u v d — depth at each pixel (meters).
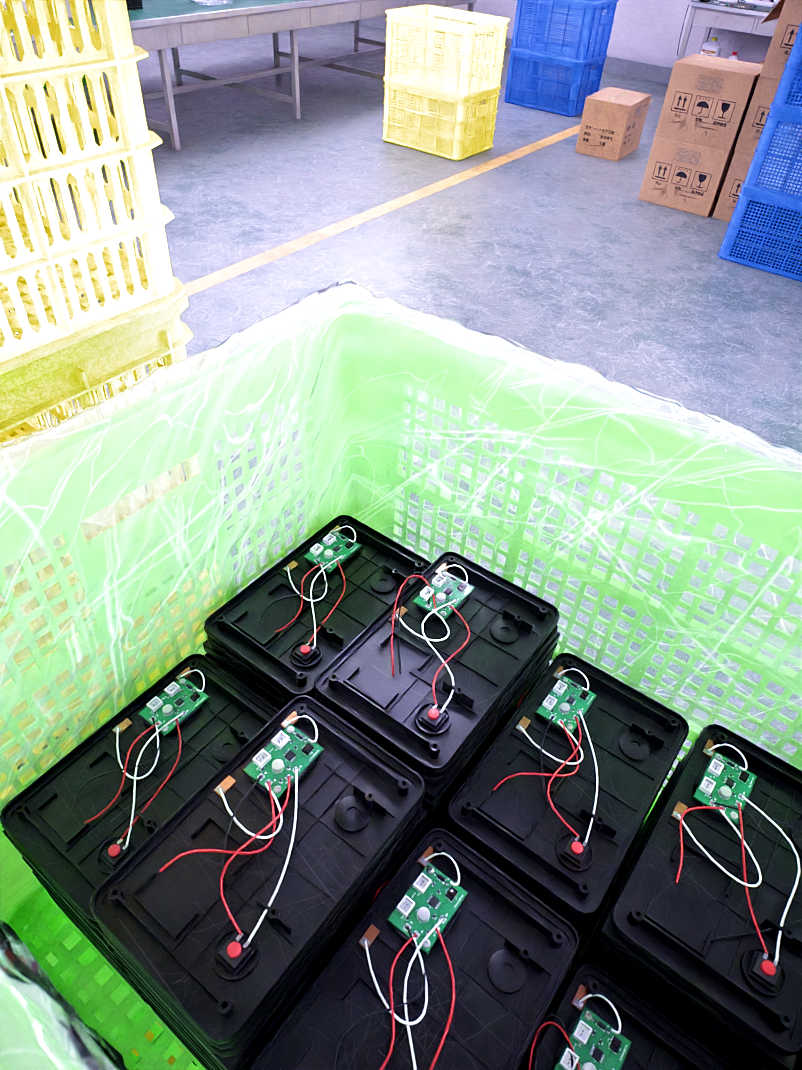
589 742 0.558
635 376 3.002
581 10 5.616
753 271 3.873
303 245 3.825
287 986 0.417
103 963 0.602
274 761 0.484
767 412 2.849
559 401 0.545
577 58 5.814
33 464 0.439
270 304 3.312
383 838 0.458
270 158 4.874
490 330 3.234
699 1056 0.441
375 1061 0.409
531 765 0.549
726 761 0.535
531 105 6.229
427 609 0.594
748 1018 0.420
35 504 0.450
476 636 0.582
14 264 0.596
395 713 0.527
